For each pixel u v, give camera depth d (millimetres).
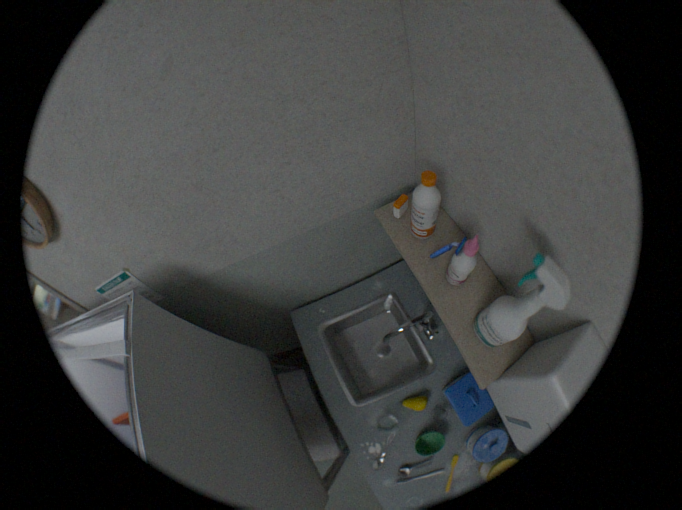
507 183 310
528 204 271
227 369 571
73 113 171
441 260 489
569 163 160
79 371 396
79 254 345
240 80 327
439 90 374
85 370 441
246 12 236
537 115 186
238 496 162
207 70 286
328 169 539
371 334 937
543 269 169
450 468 307
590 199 137
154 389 249
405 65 405
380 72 405
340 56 357
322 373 733
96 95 187
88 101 182
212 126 364
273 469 333
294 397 1153
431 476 306
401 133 538
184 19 196
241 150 424
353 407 611
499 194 342
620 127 66
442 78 344
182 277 595
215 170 428
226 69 301
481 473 225
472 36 211
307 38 312
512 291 364
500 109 252
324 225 667
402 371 783
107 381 551
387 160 584
